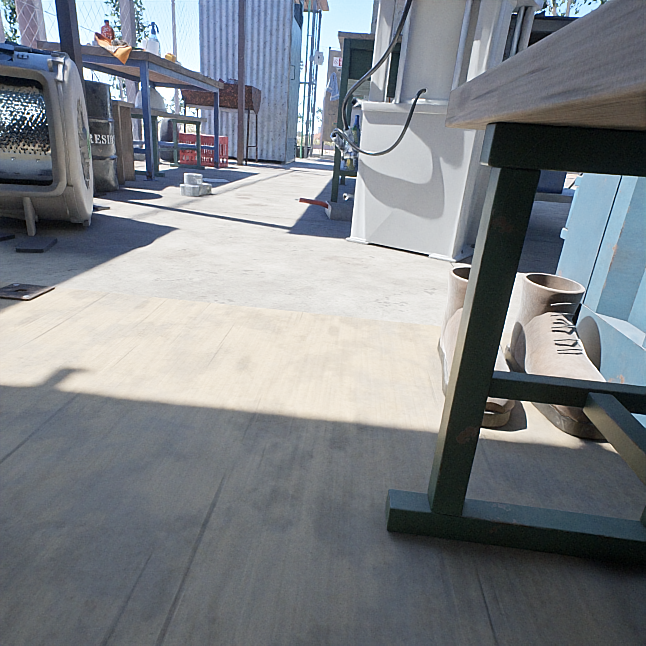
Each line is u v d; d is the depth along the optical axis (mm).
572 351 750
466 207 1658
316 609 405
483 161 374
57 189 1489
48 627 376
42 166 1483
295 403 708
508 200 369
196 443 601
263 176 4353
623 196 793
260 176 4327
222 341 895
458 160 1584
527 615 418
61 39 2166
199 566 435
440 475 461
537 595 437
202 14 5833
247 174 4409
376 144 1729
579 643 399
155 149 3482
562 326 774
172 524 477
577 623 416
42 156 1469
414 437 651
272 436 627
